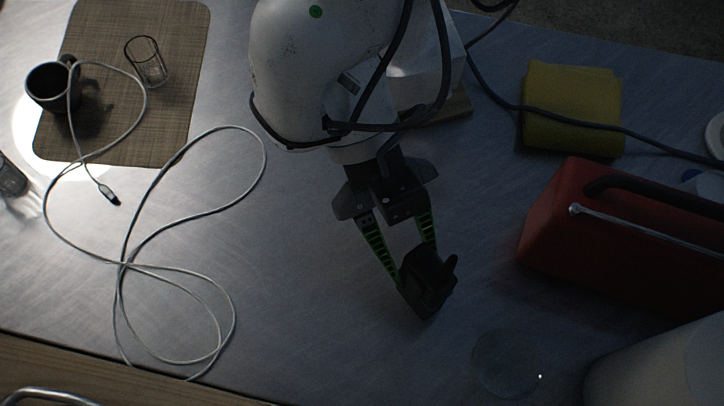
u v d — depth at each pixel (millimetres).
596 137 773
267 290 733
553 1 2028
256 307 725
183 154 800
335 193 781
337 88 527
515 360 703
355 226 764
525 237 706
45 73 795
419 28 701
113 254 749
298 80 457
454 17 887
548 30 879
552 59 860
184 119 819
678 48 1959
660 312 702
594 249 632
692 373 479
